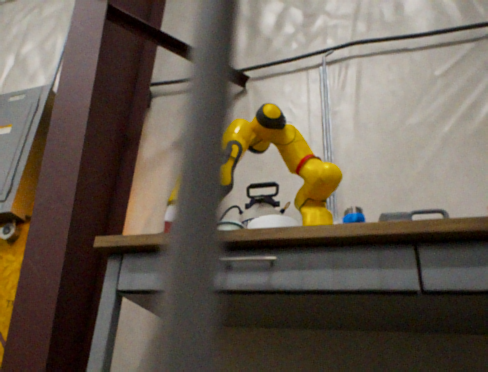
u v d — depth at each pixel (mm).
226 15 198
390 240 837
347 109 1746
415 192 1489
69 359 1440
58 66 2560
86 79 1505
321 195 1234
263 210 1331
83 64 1538
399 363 1272
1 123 2256
